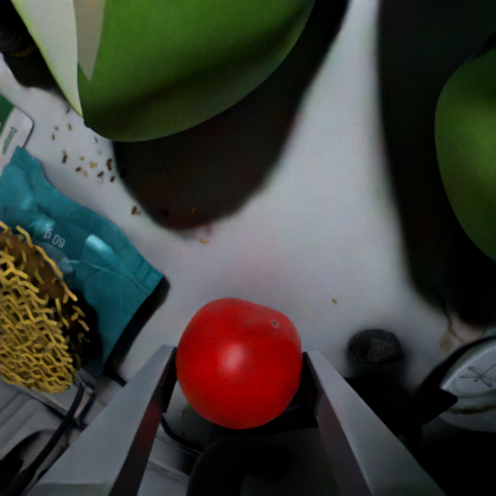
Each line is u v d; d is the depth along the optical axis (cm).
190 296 15.5
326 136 11.6
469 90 6.3
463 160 7.0
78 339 12.8
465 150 6.8
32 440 16.2
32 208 12.4
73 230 13.3
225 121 11.7
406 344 15.7
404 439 14.7
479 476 21.3
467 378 15.7
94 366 15.9
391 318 15.0
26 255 10.8
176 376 12.4
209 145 12.2
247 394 9.9
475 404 16.4
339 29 9.4
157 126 7.3
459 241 12.6
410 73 9.7
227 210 13.4
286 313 15.4
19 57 10.1
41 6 5.7
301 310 15.2
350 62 10.0
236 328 10.7
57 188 13.6
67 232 13.2
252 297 15.2
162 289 15.6
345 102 10.8
